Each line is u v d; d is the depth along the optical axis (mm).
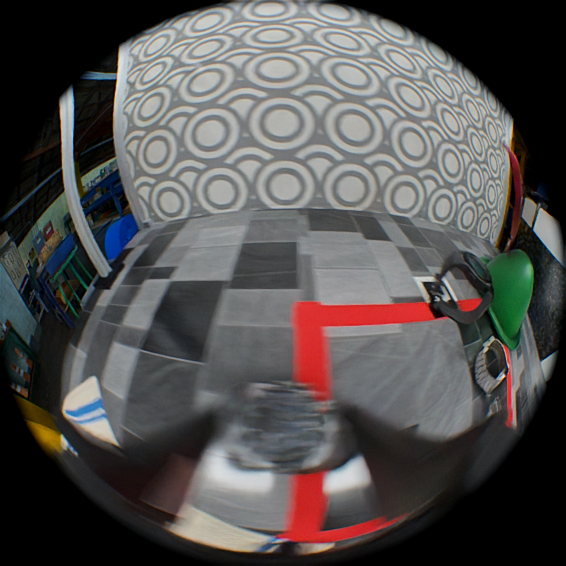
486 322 134
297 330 170
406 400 110
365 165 268
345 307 183
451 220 303
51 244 494
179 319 184
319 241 264
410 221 314
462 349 125
